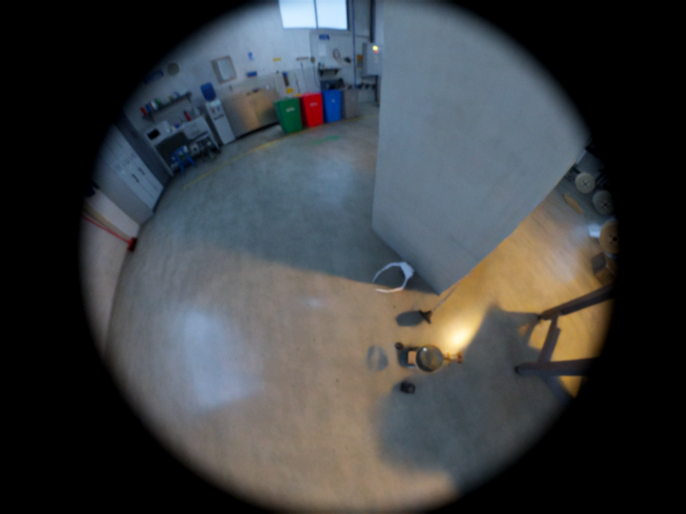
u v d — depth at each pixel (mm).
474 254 491
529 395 417
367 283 858
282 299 824
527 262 849
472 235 465
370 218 1118
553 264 811
